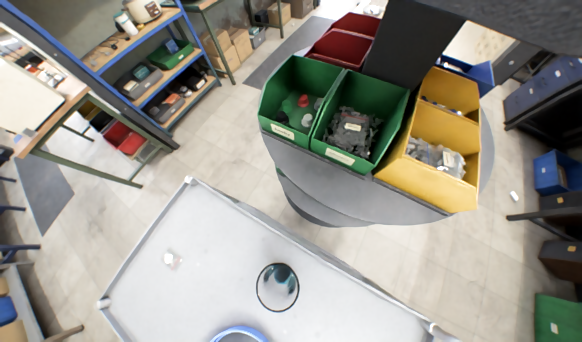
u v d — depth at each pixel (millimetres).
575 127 1052
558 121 1103
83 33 937
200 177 1414
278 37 2287
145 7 969
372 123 283
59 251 1207
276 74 269
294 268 361
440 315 881
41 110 651
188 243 399
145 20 1041
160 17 1093
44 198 1454
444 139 241
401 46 194
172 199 434
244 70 2001
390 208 241
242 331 291
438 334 252
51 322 964
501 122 1430
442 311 889
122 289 359
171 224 423
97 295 1052
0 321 804
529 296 836
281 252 377
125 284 364
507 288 880
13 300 908
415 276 991
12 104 549
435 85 271
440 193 205
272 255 376
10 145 1947
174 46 1447
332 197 256
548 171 1054
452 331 834
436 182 192
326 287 341
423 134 256
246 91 1829
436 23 154
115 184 1454
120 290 358
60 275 1118
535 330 753
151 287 360
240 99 1781
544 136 1177
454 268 981
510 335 768
